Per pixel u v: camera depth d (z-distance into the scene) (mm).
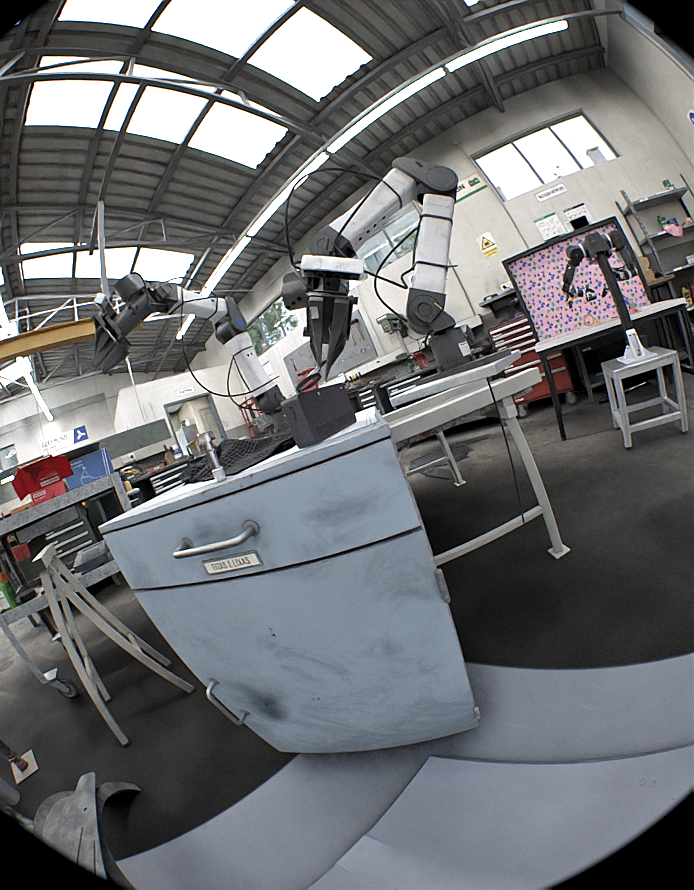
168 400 5164
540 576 770
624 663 287
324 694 355
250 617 346
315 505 318
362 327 4060
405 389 3276
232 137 2067
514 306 2600
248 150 2317
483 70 1108
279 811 232
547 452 1663
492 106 1737
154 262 3673
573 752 170
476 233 2674
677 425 915
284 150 2420
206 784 298
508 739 298
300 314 4745
